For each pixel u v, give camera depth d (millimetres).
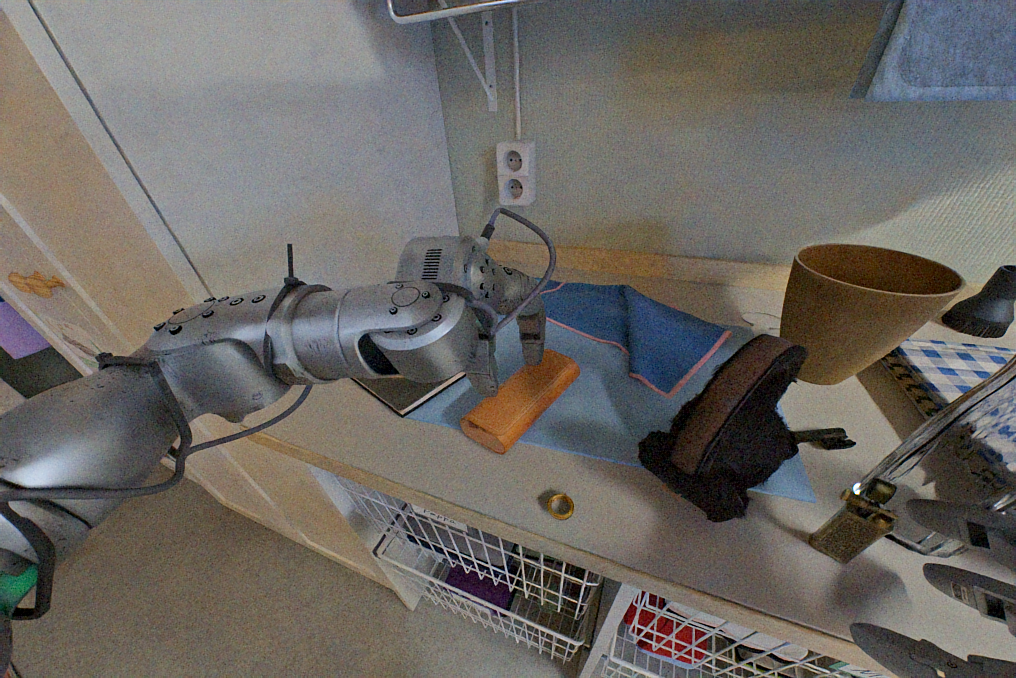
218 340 198
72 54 269
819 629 254
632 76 571
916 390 414
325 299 205
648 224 699
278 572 1134
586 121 633
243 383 221
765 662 748
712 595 278
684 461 275
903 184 525
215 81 360
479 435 397
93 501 158
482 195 791
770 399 323
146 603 1072
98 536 1256
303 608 1047
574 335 576
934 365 423
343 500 651
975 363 419
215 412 225
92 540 1244
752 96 532
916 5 298
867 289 347
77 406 163
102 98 290
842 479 349
